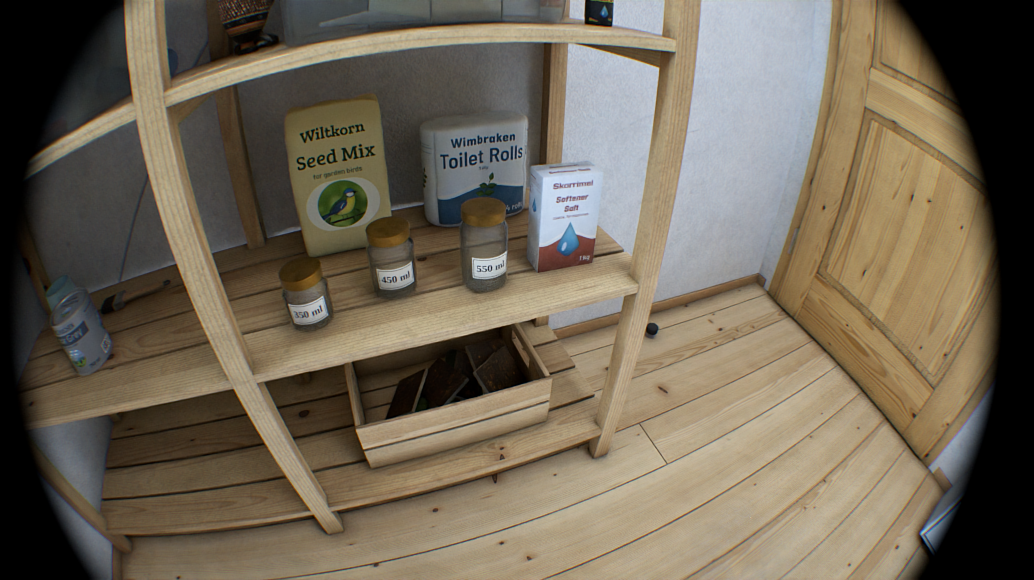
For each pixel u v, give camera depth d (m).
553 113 0.904
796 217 1.379
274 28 0.636
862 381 1.172
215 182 0.763
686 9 0.466
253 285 0.731
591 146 1.048
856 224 1.111
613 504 0.963
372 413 1.008
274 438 0.648
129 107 0.305
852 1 0.789
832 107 1.062
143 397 0.509
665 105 0.563
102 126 0.297
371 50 0.393
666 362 1.324
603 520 0.931
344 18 0.483
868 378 1.144
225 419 0.972
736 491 0.960
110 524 0.646
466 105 0.884
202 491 0.793
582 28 0.475
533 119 0.955
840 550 0.762
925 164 0.780
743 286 1.641
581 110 0.980
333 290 0.720
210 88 0.343
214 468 0.847
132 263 0.759
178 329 0.632
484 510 0.956
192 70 0.503
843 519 0.831
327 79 0.743
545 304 0.698
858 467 0.949
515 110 0.928
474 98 0.880
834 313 1.273
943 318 0.815
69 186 0.578
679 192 1.238
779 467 0.999
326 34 0.564
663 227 0.683
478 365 0.994
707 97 1.068
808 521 0.853
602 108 0.994
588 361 1.330
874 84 0.863
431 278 0.748
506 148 0.815
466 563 0.849
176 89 0.324
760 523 0.877
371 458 0.870
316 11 0.650
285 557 0.812
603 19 0.557
